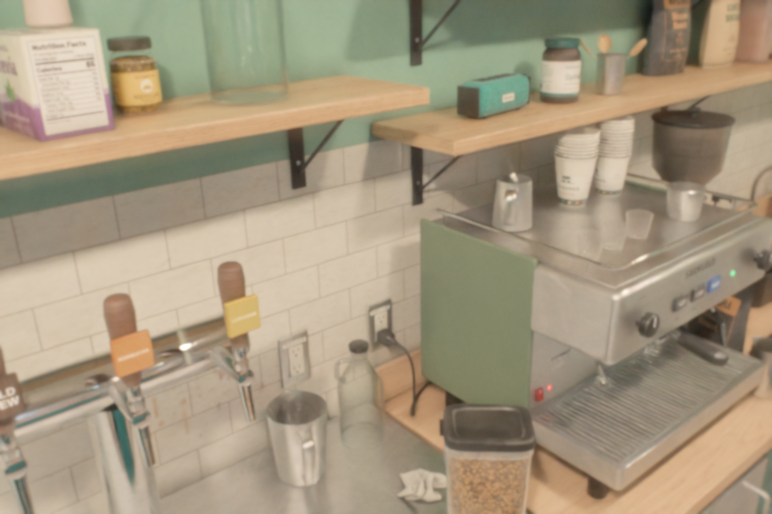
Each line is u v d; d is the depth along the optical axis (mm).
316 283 1441
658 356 1576
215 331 1048
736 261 1374
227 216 1269
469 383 1476
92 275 1143
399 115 1456
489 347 1398
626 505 1304
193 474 1380
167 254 1216
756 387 1609
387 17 1368
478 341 1420
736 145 2454
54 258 1097
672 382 1472
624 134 1534
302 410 1415
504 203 1345
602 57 1606
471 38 1523
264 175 1293
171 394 1298
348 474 1391
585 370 1481
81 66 862
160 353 997
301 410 1415
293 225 1365
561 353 1402
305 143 1330
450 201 1623
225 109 1027
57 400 913
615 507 1300
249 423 1433
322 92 1149
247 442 1443
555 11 1668
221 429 1393
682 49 1897
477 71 1562
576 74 1525
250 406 996
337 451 1459
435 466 1407
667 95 1634
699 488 1341
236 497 1338
